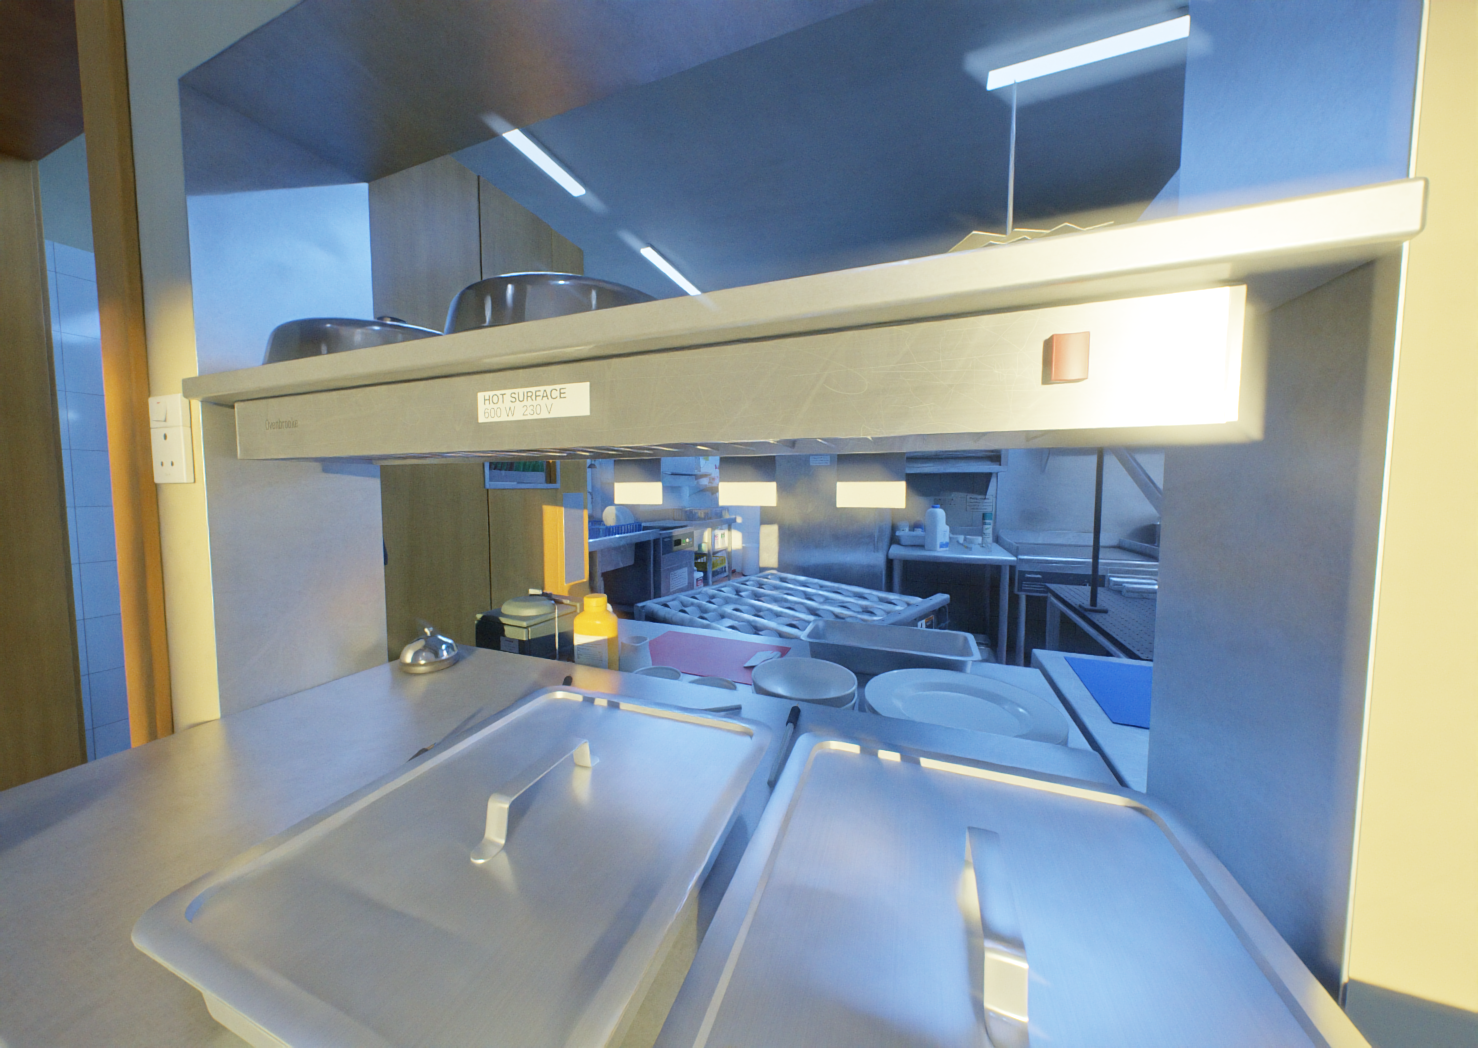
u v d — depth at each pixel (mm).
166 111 579
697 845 300
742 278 3401
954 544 3067
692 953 299
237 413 577
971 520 3230
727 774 382
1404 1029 225
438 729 575
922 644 1023
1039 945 240
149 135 597
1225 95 335
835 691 768
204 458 586
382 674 743
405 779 373
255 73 551
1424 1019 223
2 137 1108
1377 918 227
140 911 328
